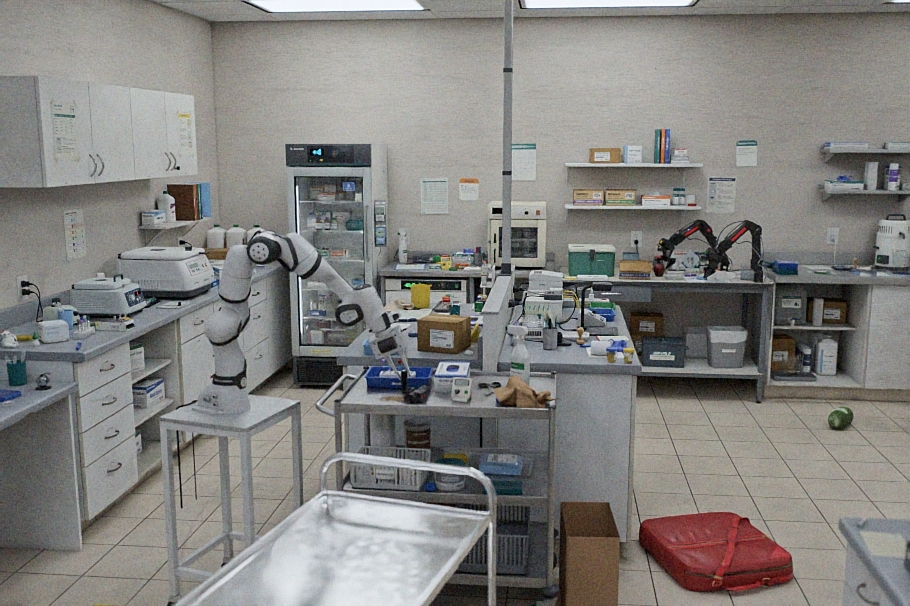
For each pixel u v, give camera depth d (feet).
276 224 23.718
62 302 16.209
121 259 17.429
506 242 15.621
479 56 22.425
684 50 21.889
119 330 14.510
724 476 16.340
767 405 20.756
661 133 21.656
